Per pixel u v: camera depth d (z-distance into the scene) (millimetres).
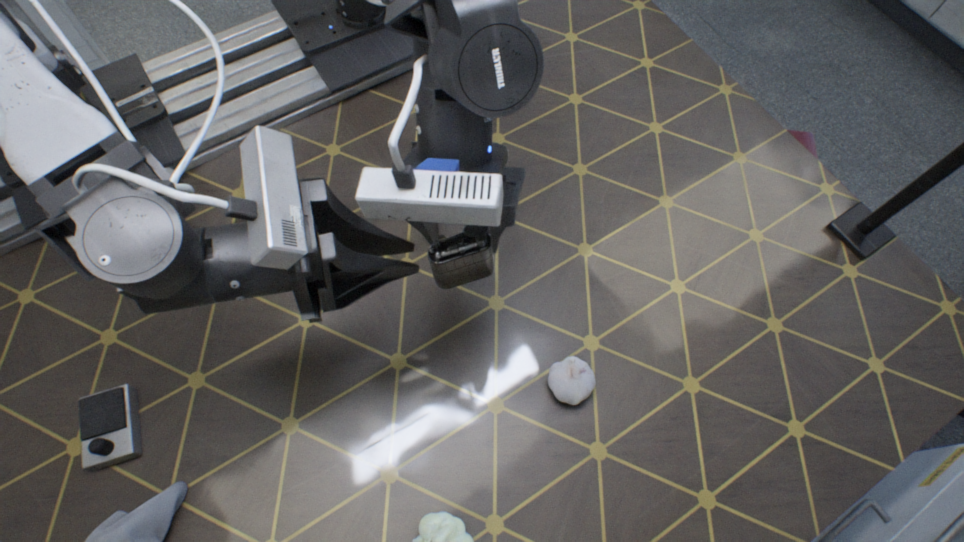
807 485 612
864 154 1773
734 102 835
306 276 399
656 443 626
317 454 610
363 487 598
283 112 769
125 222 336
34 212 672
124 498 586
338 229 451
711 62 868
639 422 635
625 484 607
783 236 742
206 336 662
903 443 633
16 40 364
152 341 657
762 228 746
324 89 778
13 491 585
